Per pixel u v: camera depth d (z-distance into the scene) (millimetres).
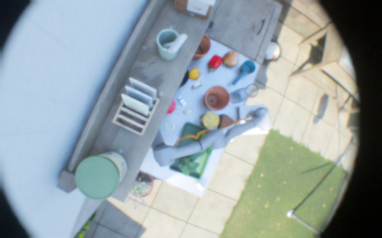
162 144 715
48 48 238
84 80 384
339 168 1893
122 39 470
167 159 600
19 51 188
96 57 387
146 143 534
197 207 1792
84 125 487
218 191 1809
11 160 249
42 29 209
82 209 856
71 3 235
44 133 320
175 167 933
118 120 518
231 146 1831
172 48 445
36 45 213
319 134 1892
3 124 208
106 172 400
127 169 529
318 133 1892
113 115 532
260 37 989
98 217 1735
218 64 895
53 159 392
